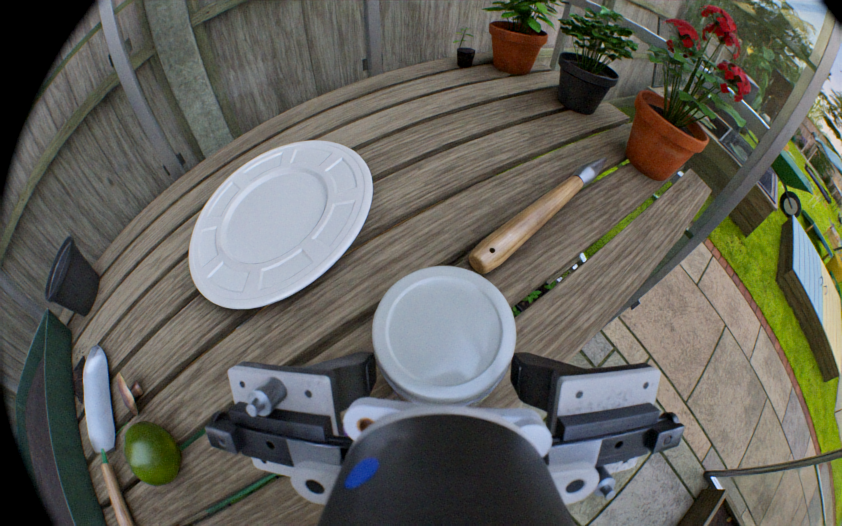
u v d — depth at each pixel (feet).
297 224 1.067
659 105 1.271
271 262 0.966
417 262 1.056
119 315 0.828
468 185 1.281
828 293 3.983
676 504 2.753
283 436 0.273
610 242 1.166
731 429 3.212
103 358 0.699
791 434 3.021
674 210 1.320
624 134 1.595
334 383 0.326
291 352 0.883
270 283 0.924
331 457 0.256
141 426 0.516
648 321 3.969
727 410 3.362
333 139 1.346
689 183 1.468
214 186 1.193
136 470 0.415
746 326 4.081
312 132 1.377
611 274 1.096
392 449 0.175
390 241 1.087
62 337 0.565
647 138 1.221
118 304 0.850
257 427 0.275
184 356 0.818
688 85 0.958
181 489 0.591
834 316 3.633
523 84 1.749
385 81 1.659
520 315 0.996
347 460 0.196
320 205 1.114
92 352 0.655
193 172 1.251
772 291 4.557
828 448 2.570
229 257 0.966
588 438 0.291
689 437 3.200
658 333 3.895
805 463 1.177
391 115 1.455
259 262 0.986
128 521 0.368
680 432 0.277
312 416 0.296
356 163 1.177
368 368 0.491
